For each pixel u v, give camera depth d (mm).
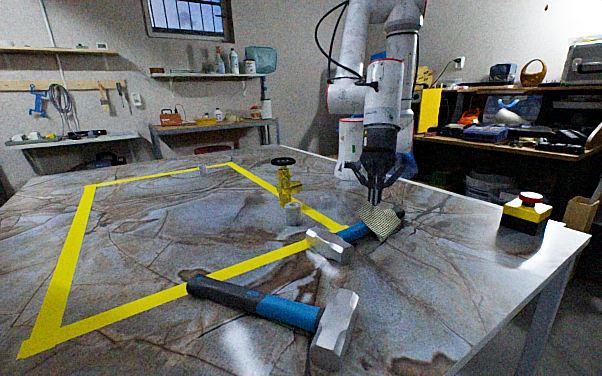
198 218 733
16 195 963
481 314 393
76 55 2162
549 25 1977
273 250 571
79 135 2089
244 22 2760
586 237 580
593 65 1659
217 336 372
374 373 316
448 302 417
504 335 1276
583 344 1219
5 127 2058
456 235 605
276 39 2979
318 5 3134
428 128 2203
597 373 1095
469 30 2417
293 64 3160
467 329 370
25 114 2096
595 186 1707
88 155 2369
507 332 1291
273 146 1695
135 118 2481
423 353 338
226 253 566
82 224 721
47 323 403
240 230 660
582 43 1682
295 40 3097
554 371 1108
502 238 587
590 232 1554
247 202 830
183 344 362
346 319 347
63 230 691
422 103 2149
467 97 2442
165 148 2677
